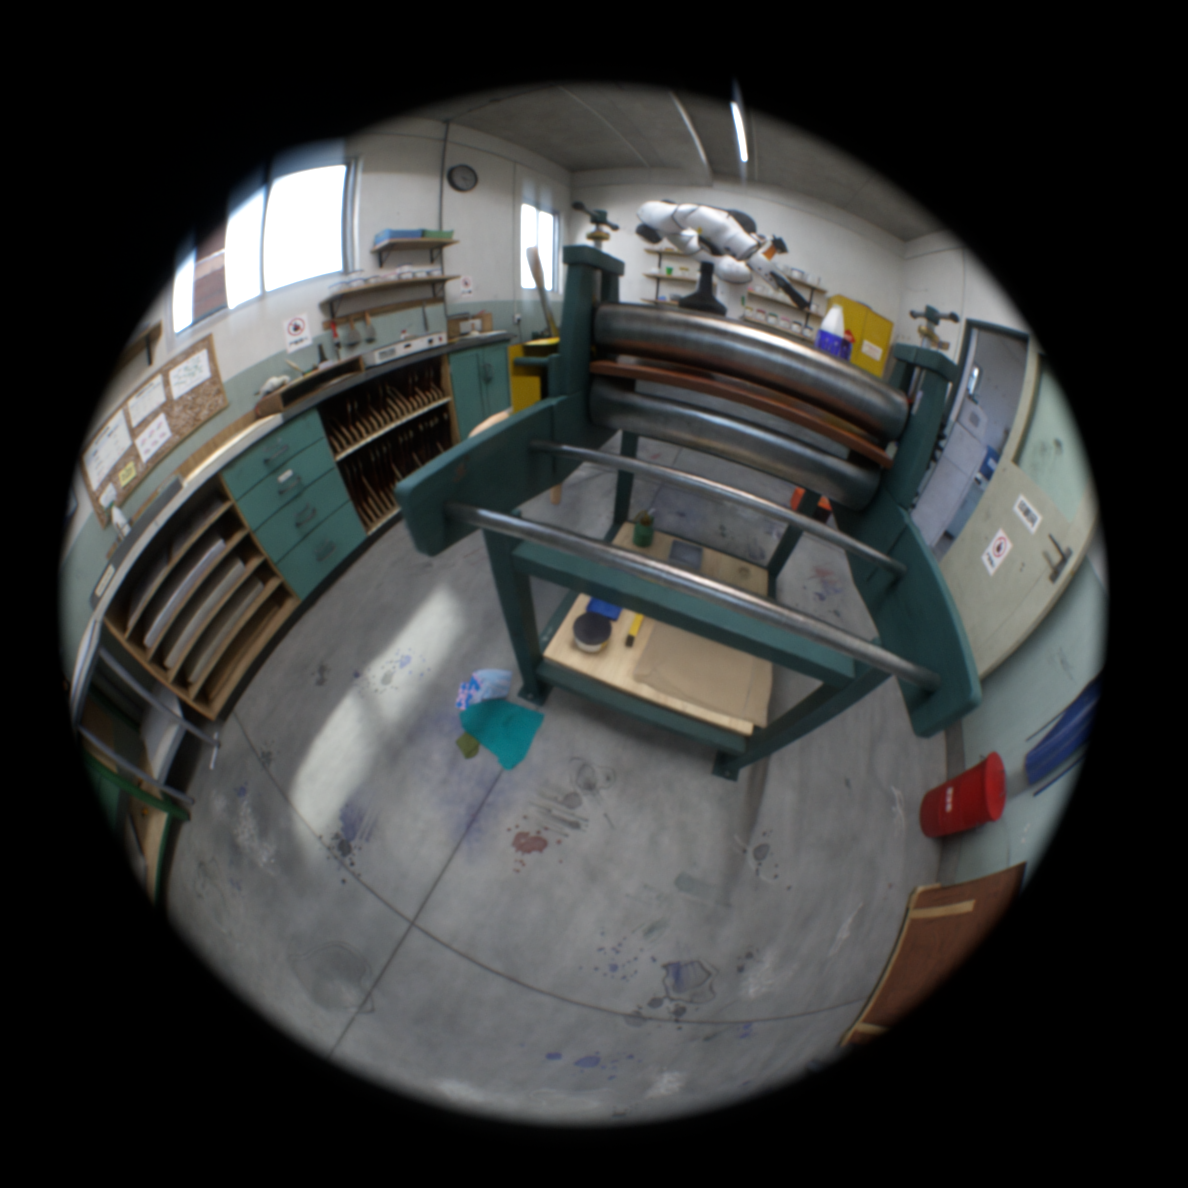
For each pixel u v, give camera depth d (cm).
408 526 33.1
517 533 32.4
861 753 80.5
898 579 33.0
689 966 43.8
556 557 51.4
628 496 116.5
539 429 47.1
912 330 96.9
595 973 44.3
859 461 41.1
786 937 44.2
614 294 46.8
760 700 76.8
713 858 65.9
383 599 121.7
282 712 84.0
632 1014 33.3
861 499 44.6
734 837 69.3
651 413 53.8
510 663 105.7
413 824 69.4
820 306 159.0
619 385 53.1
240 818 51.6
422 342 108.5
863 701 93.9
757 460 51.8
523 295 206.4
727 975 39.3
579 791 80.0
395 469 144.5
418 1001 29.4
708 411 49.3
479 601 122.4
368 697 93.6
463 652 107.6
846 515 55.4
